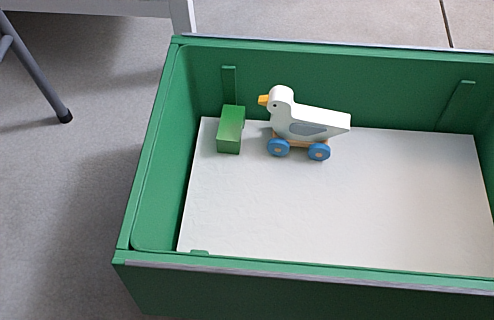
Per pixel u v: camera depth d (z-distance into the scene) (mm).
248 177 781
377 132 836
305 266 536
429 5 1269
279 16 1244
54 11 975
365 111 831
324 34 1203
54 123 1039
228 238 717
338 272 531
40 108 1064
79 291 823
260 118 871
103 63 1145
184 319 795
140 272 550
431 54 733
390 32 1207
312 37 1197
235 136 776
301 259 698
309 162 796
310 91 804
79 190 940
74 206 920
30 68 883
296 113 744
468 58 727
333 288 536
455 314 572
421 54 733
